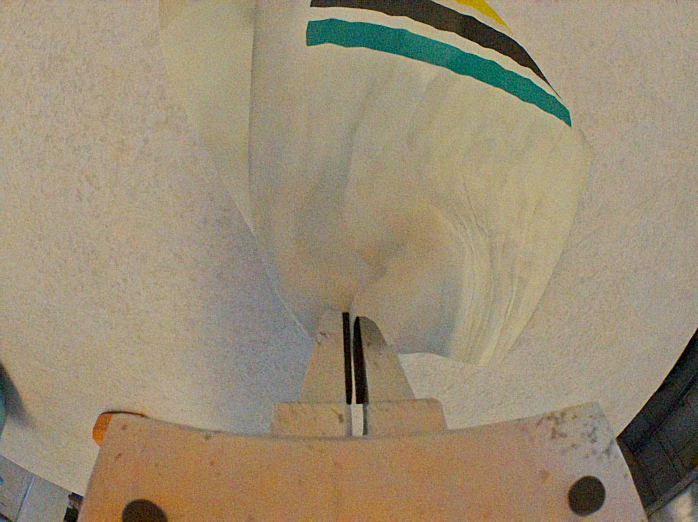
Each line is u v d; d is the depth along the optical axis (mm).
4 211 154
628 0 112
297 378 240
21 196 152
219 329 214
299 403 63
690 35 113
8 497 1016
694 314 272
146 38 124
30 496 1248
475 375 255
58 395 253
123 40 122
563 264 208
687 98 142
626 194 183
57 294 192
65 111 134
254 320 211
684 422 792
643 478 745
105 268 185
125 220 171
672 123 154
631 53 132
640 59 133
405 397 68
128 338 215
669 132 158
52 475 398
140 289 195
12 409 279
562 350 255
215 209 174
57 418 277
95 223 170
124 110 141
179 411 258
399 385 72
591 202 185
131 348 219
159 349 221
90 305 198
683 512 367
